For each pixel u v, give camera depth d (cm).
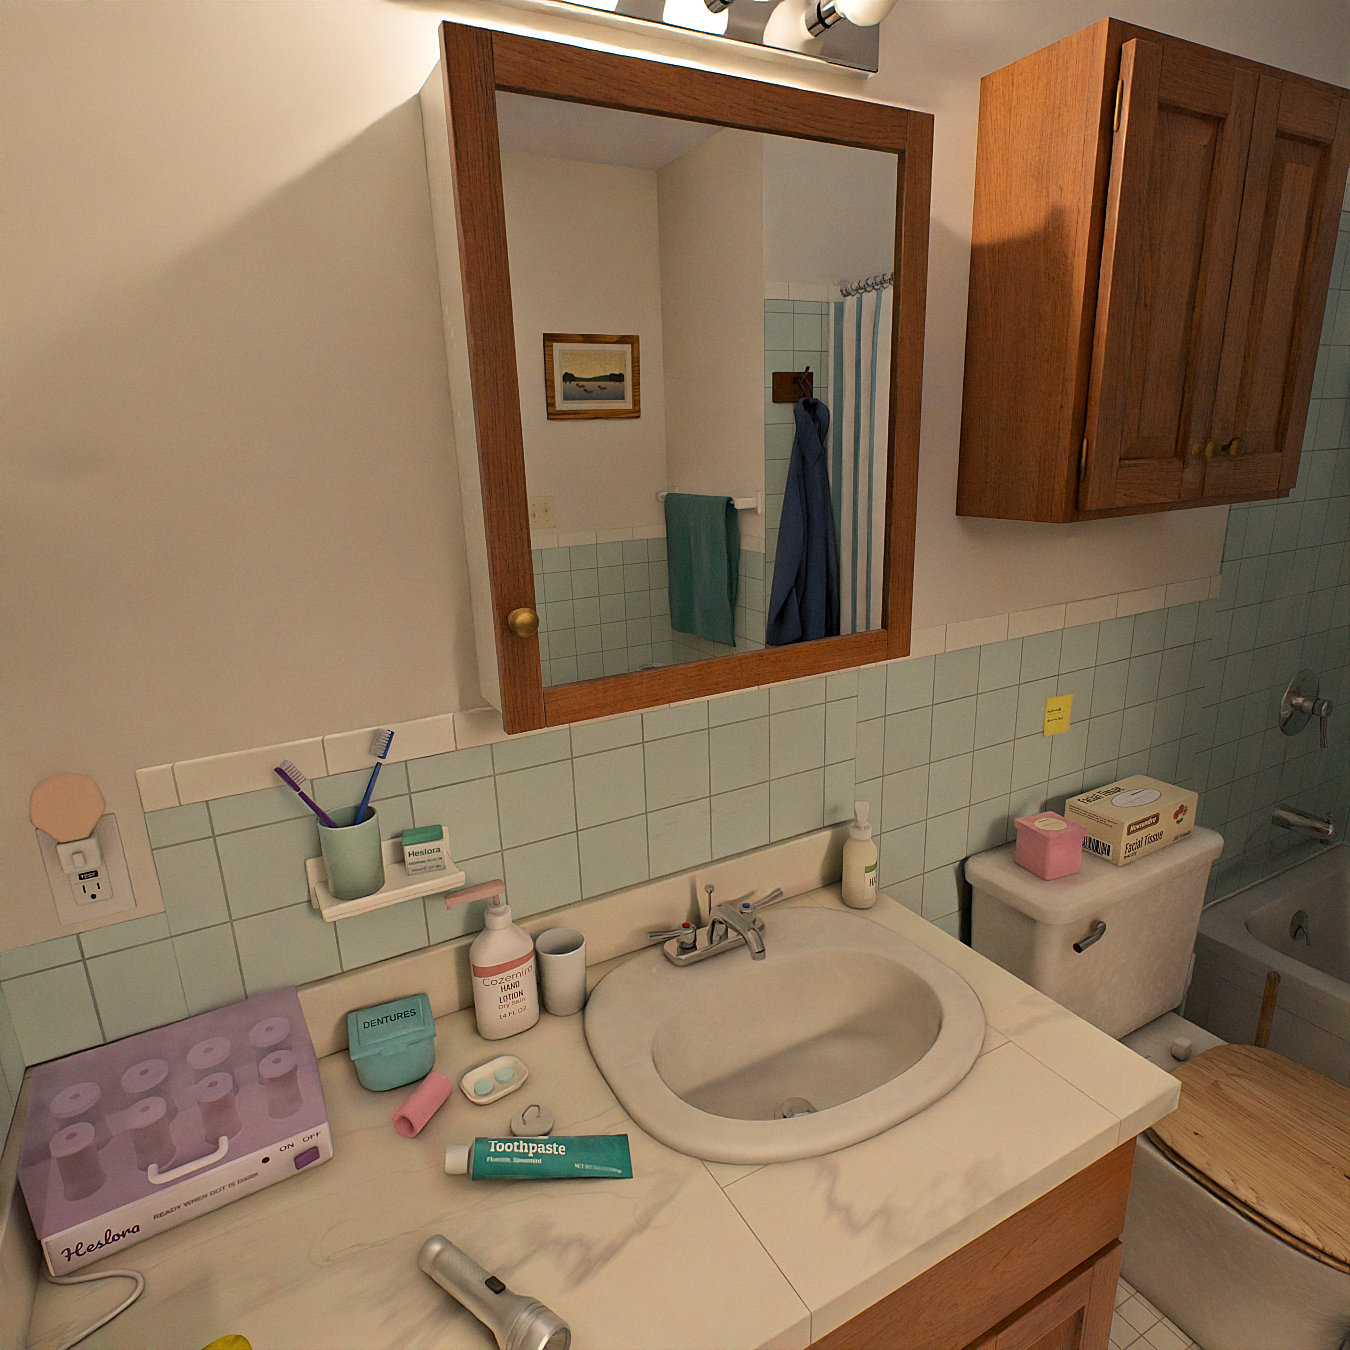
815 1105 113.2
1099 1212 97.5
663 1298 74.2
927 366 128.5
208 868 94.9
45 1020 90.5
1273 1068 148.4
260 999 96.7
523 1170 85.2
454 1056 104.6
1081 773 170.6
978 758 154.2
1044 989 146.9
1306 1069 148.3
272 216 84.3
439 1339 71.5
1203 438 129.2
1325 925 222.3
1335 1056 176.5
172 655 88.9
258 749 94.4
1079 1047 102.3
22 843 86.3
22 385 78.1
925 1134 90.5
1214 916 204.1
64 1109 81.0
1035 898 142.8
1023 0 121.7
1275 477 141.1
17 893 87.1
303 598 93.8
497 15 89.9
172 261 81.3
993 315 125.6
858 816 128.1
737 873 130.7
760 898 134.2
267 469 89.2
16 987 88.5
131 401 82.3
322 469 91.7
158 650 88.2
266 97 81.9
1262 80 117.2
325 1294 75.6
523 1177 85.5
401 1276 77.0
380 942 106.8
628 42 96.9
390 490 95.6
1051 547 151.4
